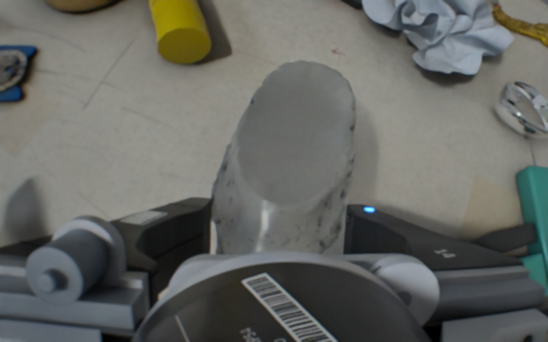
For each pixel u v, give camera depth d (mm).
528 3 443
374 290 51
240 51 262
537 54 394
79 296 51
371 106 280
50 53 205
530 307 89
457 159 286
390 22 285
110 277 63
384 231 131
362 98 281
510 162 304
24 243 65
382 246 132
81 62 212
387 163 262
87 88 207
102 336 54
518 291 87
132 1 248
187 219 116
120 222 94
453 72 330
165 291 176
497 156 302
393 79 301
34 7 214
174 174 206
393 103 289
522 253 267
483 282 92
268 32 279
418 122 289
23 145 175
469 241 256
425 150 279
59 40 212
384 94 290
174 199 200
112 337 55
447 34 323
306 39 289
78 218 60
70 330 51
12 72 182
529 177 278
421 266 64
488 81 342
